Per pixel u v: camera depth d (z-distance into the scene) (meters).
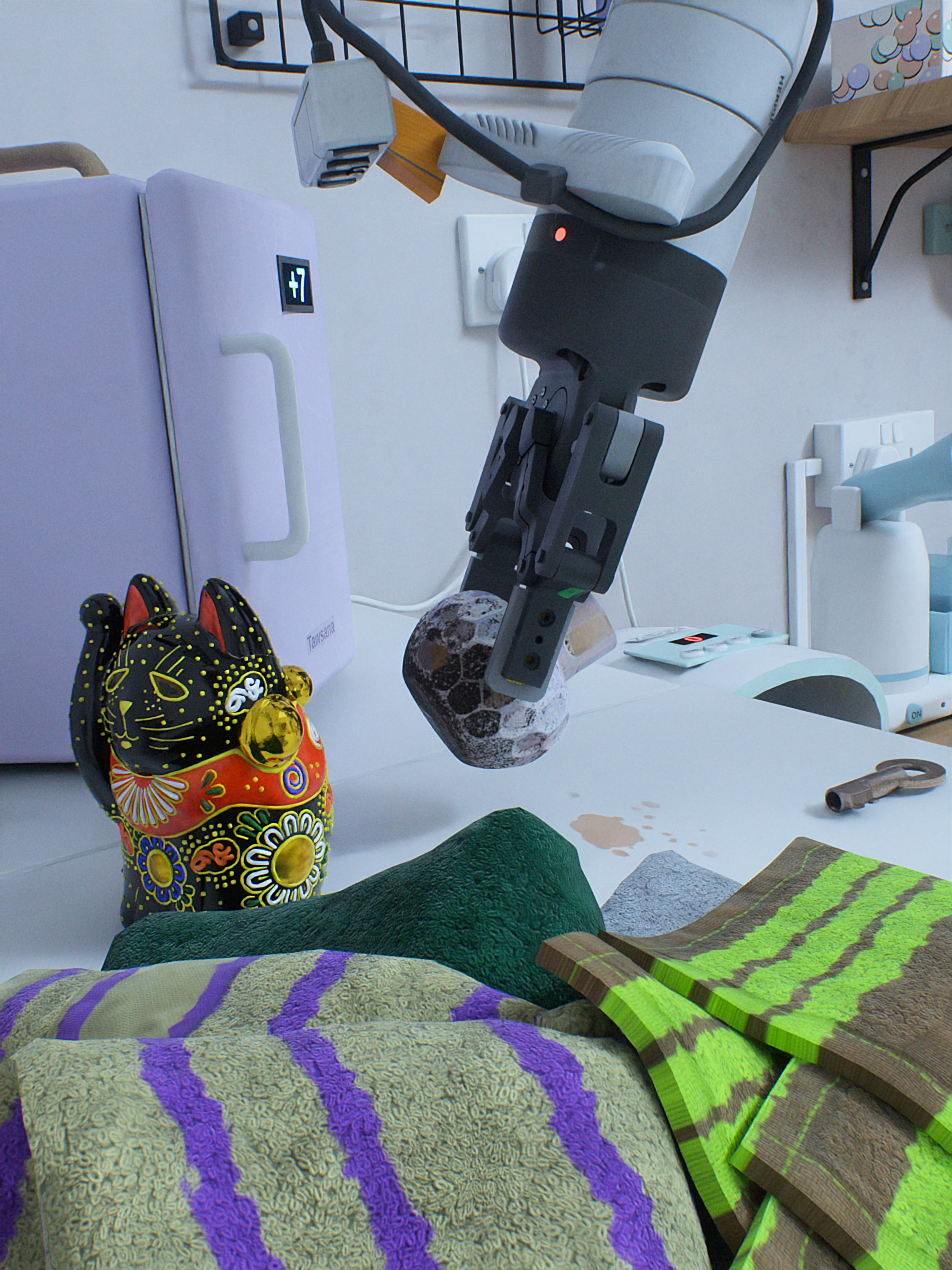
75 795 0.565
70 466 0.550
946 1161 0.219
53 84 0.817
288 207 0.641
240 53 0.884
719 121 0.430
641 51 0.431
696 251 0.437
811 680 0.900
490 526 0.510
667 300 0.437
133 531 0.552
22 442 0.551
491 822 0.276
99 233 0.524
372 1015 0.233
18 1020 0.266
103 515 0.552
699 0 0.424
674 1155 0.202
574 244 0.437
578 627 0.479
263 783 0.393
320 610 0.667
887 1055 0.232
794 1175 0.202
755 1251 0.189
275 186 0.912
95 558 0.558
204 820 0.390
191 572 0.560
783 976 0.263
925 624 0.938
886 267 1.297
